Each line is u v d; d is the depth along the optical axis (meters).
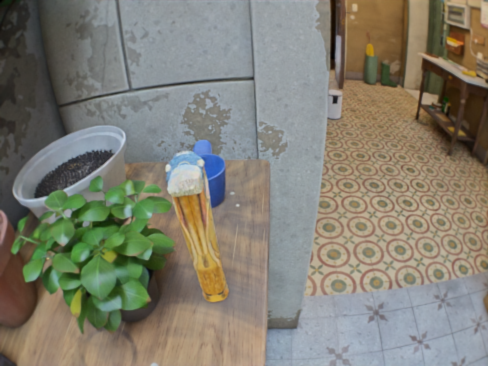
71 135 0.473
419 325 0.995
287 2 0.392
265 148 0.575
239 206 0.440
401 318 1.048
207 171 0.472
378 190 1.798
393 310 1.091
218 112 0.551
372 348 0.960
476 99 1.984
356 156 2.156
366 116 2.806
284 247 0.756
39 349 0.229
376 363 0.899
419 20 3.012
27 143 0.452
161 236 0.253
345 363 0.928
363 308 1.129
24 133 0.439
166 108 0.550
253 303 0.304
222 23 0.438
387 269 1.285
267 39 0.438
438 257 1.285
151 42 0.461
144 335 0.269
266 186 0.477
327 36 0.424
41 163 0.429
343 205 1.704
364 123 2.660
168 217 0.428
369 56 3.546
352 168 2.023
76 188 0.325
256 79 0.487
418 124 2.665
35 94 0.457
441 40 4.052
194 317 0.291
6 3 0.264
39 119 0.485
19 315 0.243
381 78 3.835
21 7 0.324
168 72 0.501
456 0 1.789
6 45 0.323
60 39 0.439
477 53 1.769
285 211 0.676
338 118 2.743
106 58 0.478
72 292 0.214
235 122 0.563
